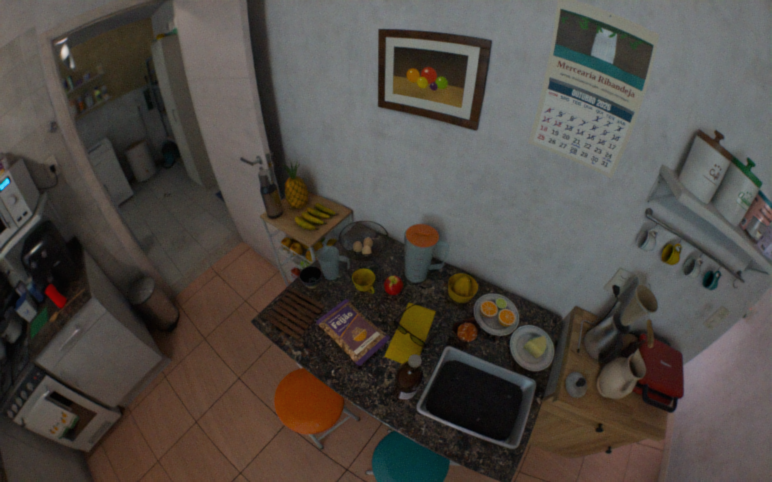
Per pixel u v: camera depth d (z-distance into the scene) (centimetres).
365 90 89.6
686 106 31.8
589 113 52.2
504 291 104.1
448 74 68.7
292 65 99.4
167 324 156.6
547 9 42.7
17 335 46.6
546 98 57.5
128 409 108.1
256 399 133.6
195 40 101.5
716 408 48.7
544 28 46.6
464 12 55.3
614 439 59.9
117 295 123.4
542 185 73.4
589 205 66.5
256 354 155.6
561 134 60.6
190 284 193.2
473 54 60.8
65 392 61.7
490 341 88.0
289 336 89.6
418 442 64.0
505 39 54.5
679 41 24.0
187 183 313.8
